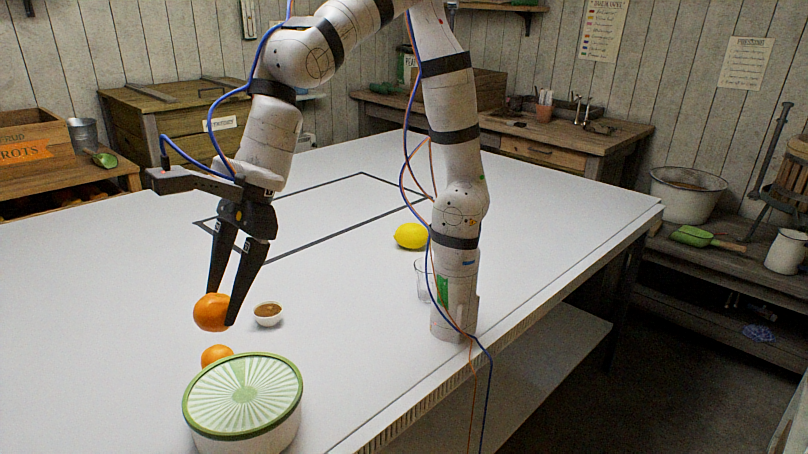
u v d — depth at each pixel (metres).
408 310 1.125
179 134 2.019
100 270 1.242
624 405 1.964
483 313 1.123
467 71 0.832
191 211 1.576
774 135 2.040
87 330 1.030
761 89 2.228
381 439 0.837
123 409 0.844
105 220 1.500
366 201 1.690
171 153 2.020
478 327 1.076
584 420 1.889
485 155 2.199
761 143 2.289
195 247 1.364
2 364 0.933
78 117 2.150
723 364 2.200
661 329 2.418
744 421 1.908
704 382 2.094
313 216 1.568
